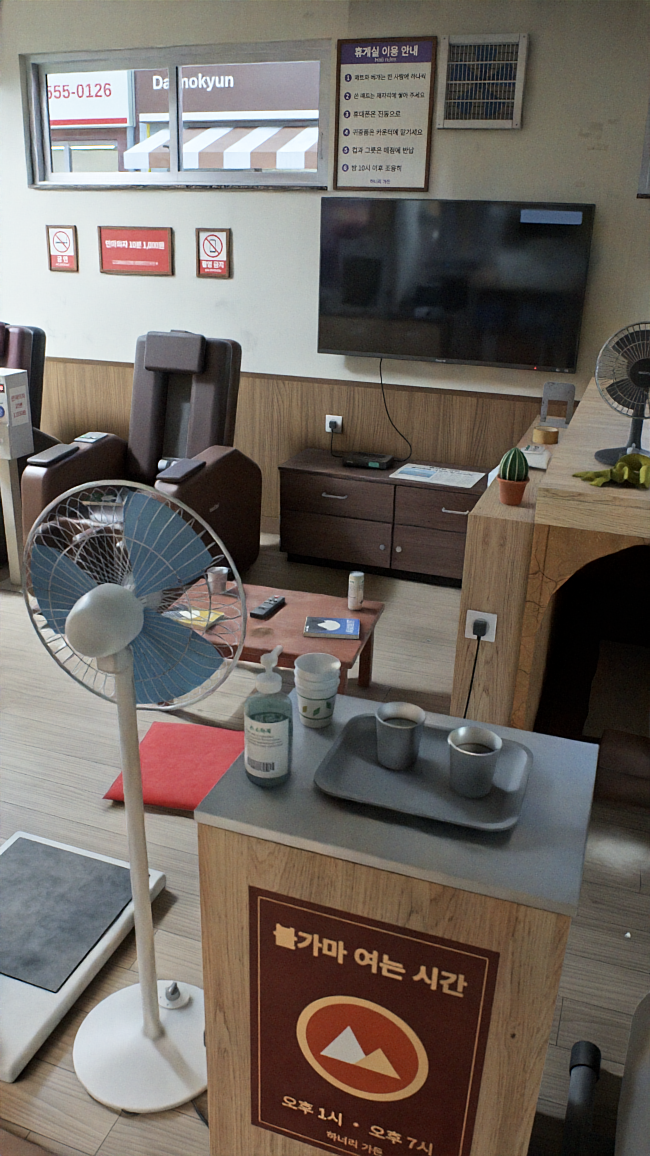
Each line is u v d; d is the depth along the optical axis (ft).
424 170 13.067
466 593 8.194
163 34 13.667
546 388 11.661
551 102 12.216
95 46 14.090
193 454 13.435
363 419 14.751
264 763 4.222
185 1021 6.070
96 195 14.976
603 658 11.521
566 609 13.222
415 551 13.771
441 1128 4.289
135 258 15.103
